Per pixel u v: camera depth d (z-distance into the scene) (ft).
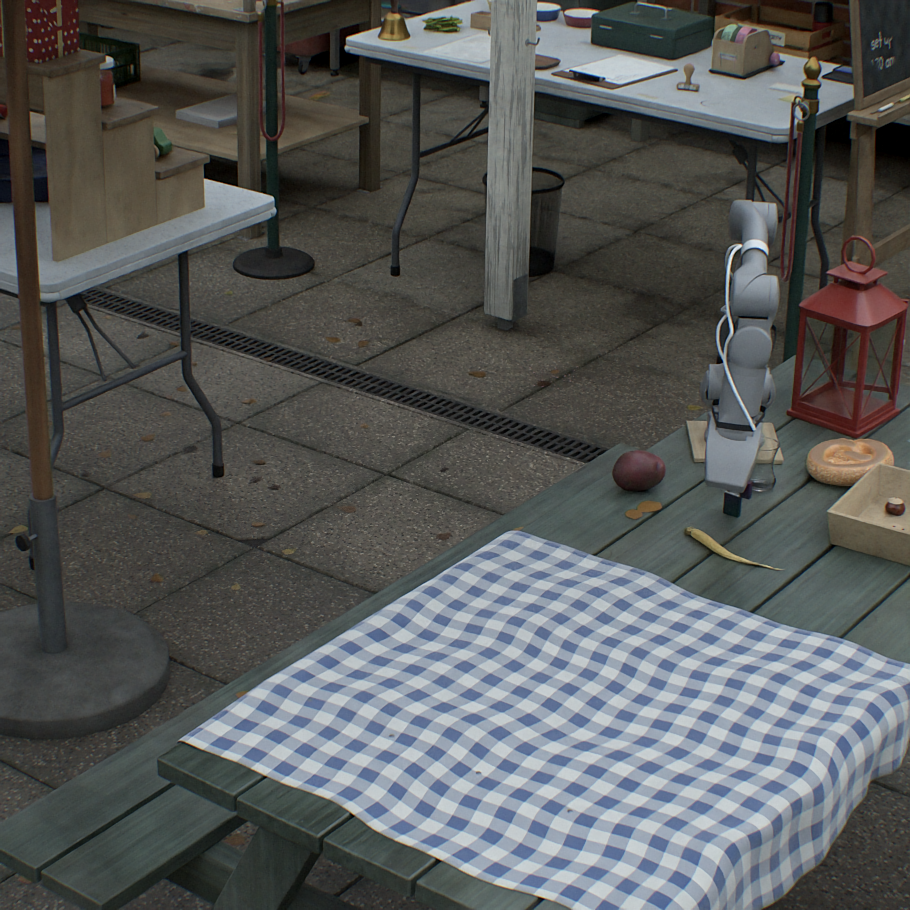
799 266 17.870
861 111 17.875
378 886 12.174
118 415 18.233
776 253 22.371
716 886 8.213
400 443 17.795
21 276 12.954
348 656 9.732
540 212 21.230
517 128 19.229
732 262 22.080
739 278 10.366
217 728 9.149
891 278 21.751
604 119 26.977
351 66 29.241
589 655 9.804
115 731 13.636
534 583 10.437
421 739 9.126
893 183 24.789
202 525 16.370
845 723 9.226
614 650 9.849
